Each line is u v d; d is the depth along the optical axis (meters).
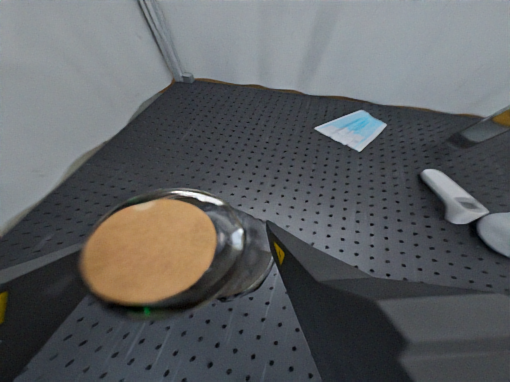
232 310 0.254
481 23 0.327
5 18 0.241
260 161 0.404
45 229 0.318
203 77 0.602
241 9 0.395
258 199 0.351
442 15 0.328
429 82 0.444
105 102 0.406
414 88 0.463
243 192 0.359
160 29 0.442
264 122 0.477
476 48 0.364
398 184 0.370
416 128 0.464
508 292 0.265
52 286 0.063
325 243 0.304
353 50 0.418
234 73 0.548
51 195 0.356
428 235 0.312
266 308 0.255
